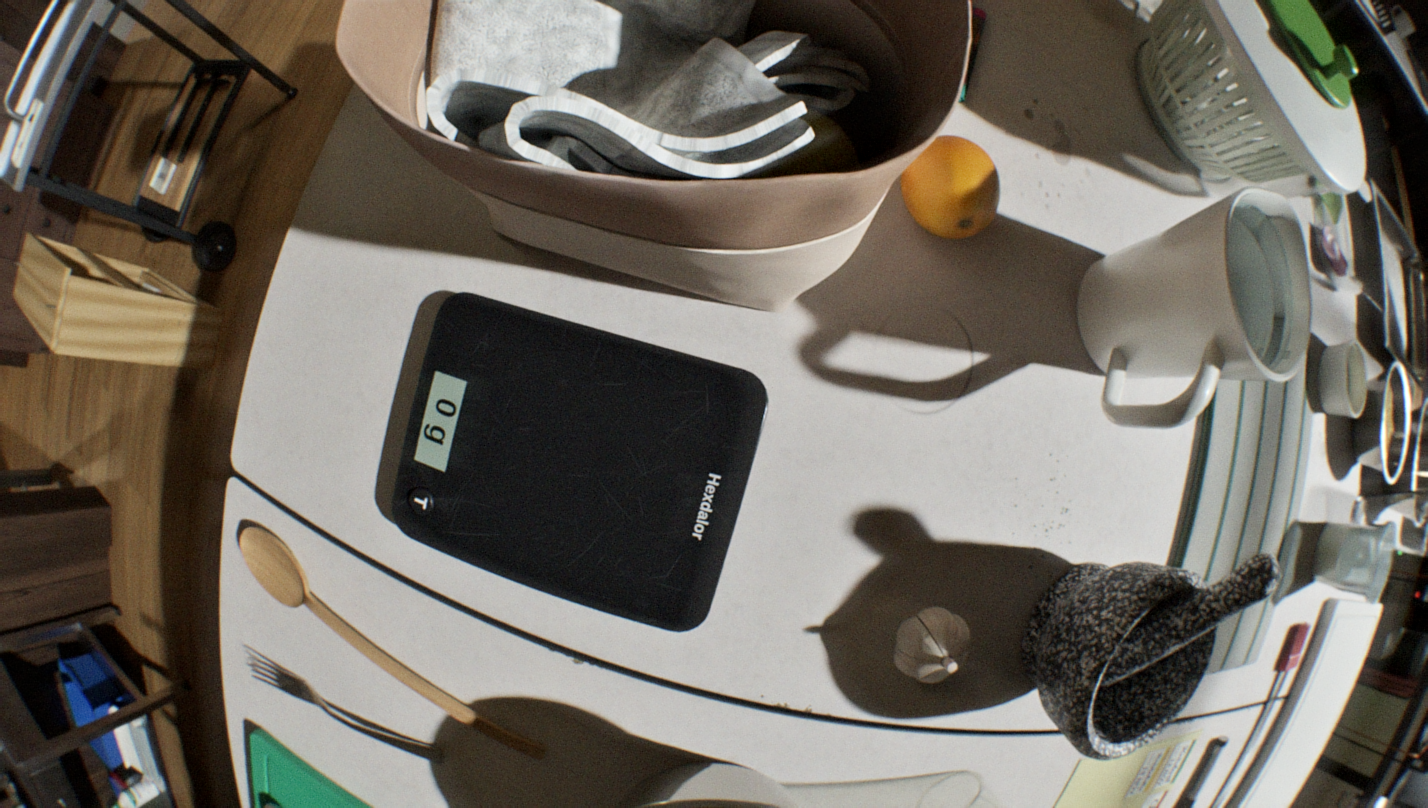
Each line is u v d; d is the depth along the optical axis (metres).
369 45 0.176
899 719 0.293
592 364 0.304
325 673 0.292
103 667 0.680
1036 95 0.347
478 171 0.164
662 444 0.299
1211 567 0.293
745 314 0.326
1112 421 0.248
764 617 0.303
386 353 0.322
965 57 0.152
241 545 0.293
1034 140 0.342
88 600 0.809
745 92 0.174
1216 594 0.185
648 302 0.326
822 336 0.324
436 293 0.327
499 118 0.200
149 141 1.152
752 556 0.308
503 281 0.328
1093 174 0.339
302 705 0.287
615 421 0.300
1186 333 0.215
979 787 0.282
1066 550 0.306
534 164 0.147
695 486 0.296
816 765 0.289
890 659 0.299
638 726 0.293
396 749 0.285
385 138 0.341
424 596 0.303
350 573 0.303
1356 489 0.301
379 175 0.338
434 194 0.335
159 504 1.003
